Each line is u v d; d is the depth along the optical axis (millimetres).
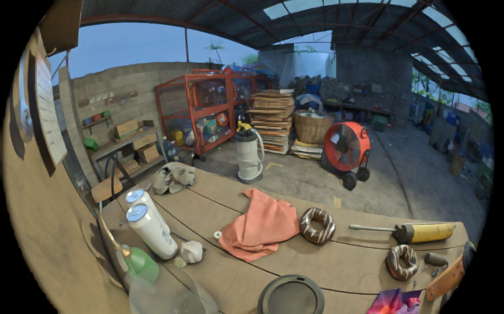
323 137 2151
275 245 316
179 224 387
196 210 443
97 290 72
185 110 3016
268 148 2589
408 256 147
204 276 246
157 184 506
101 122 1552
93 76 1190
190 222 396
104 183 1138
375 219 313
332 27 3875
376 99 4157
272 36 4632
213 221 401
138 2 1109
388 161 1890
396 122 3958
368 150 1331
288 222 355
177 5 1745
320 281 210
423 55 2274
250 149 1671
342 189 1516
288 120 2200
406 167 1615
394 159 1913
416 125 4301
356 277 188
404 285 98
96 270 118
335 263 239
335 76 5026
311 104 3483
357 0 1633
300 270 246
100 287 87
